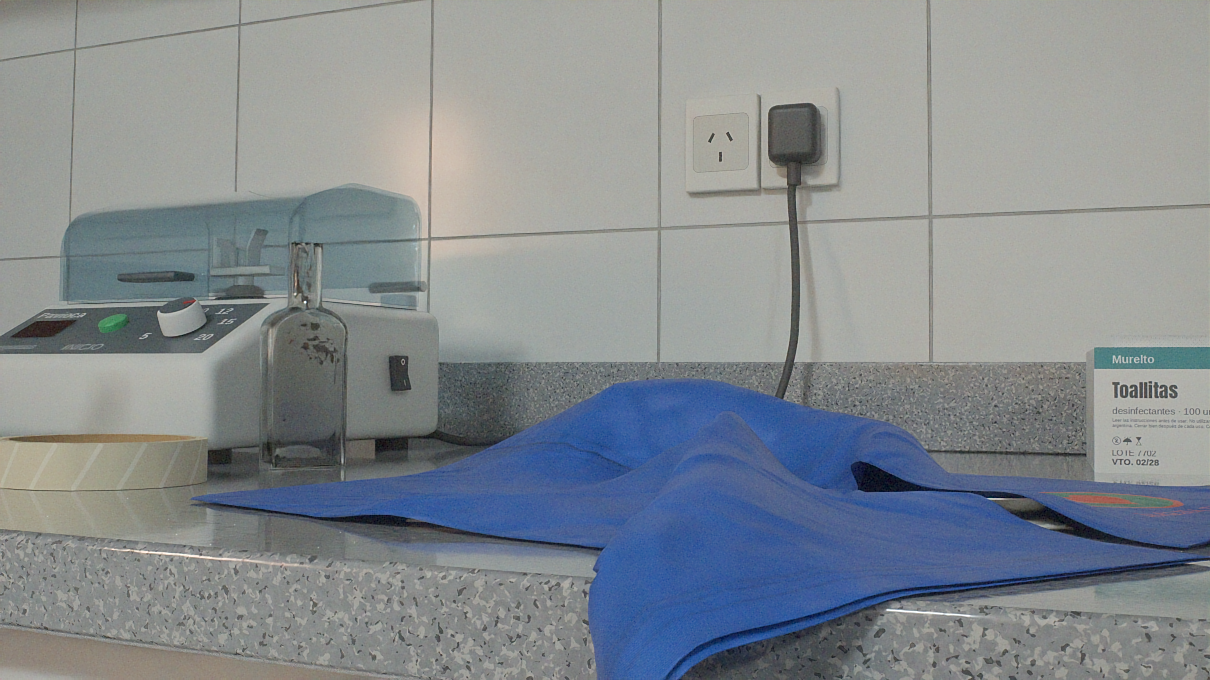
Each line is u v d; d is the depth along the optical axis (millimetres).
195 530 376
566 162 965
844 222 877
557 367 939
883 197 867
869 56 874
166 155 1126
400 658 311
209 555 337
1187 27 792
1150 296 796
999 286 834
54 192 1181
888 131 867
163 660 380
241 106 1094
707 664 279
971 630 257
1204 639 239
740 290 906
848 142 878
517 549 341
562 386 937
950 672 258
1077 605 258
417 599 310
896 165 864
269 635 327
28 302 1190
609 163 951
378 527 389
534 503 388
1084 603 260
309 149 1063
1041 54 828
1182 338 667
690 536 292
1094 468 643
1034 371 803
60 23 1186
